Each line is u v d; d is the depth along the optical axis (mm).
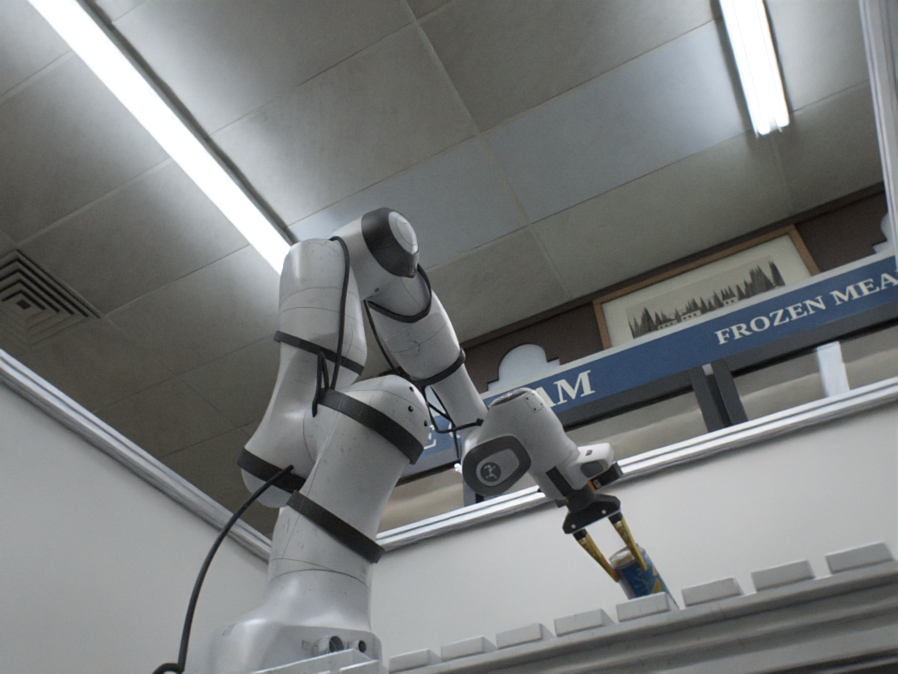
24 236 3957
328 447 825
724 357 2315
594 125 3529
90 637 1647
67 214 3859
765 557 1687
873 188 3759
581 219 3918
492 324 4461
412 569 2145
